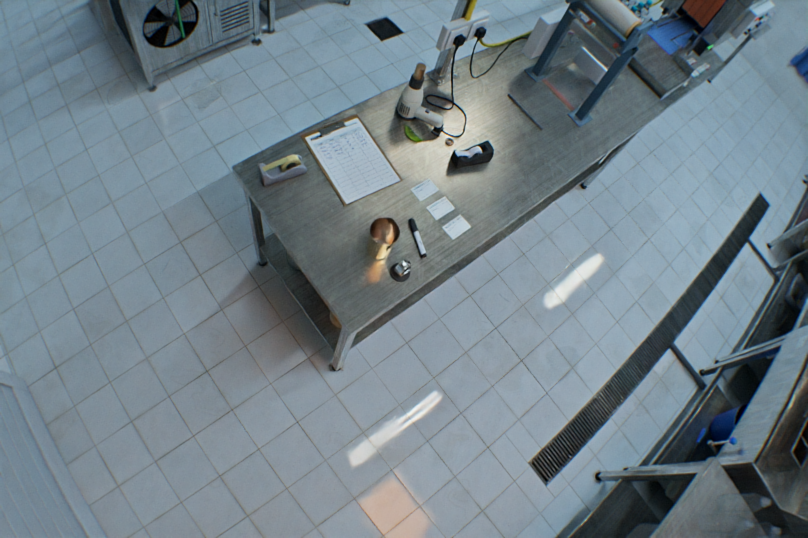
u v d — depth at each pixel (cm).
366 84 280.5
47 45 253.9
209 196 234.6
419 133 171.9
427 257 153.3
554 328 241.4
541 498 207.0
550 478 211.4
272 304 219.9
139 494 177.0
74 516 153.5
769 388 167.0
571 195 276.8
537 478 210.4
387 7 312.9
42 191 217.9
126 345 199.6
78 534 147.0
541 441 217.6
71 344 194.1
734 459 147.8
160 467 183.3
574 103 185.3
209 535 176.7
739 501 139.5
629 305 255.5
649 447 225.5
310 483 193.2
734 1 208.8
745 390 249.7
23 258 203.2
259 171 151.0
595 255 263.7
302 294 201.6
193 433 191.6
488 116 181.5
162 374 198.3
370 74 284.3
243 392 202.5
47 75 245.2
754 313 273.2
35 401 180.8
